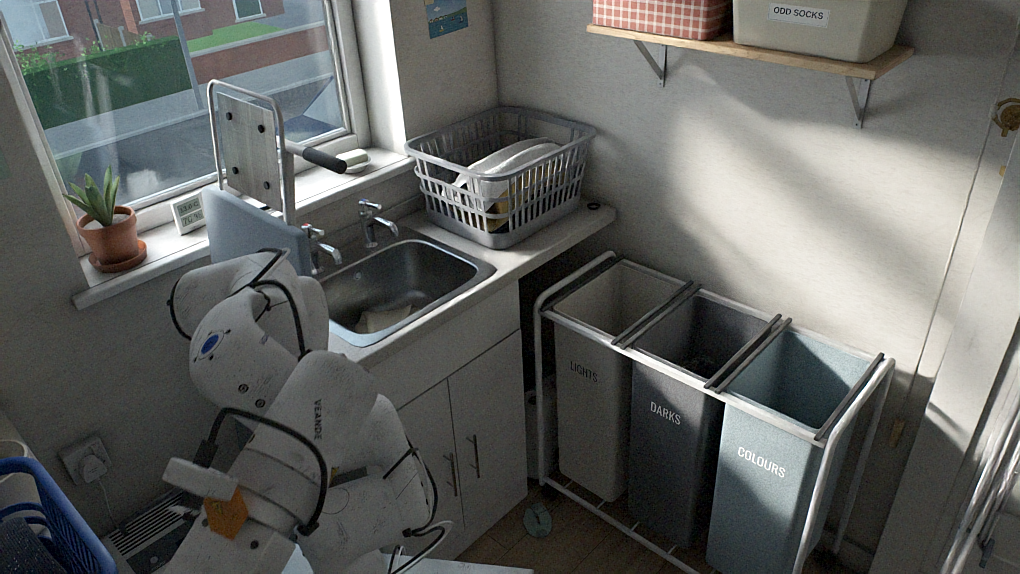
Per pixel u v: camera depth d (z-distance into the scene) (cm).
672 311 192.5
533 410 228.1
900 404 178.3
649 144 197.8
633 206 210.7
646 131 196.7
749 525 179.5
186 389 182.6
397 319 199.3
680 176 195.2
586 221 209.1
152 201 178.8
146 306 167.5
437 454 193.5
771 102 169.0
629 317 219.9
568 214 213.3
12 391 151.5
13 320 147.1
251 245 148.2
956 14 136.2
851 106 156.9
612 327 224.5
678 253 206.6
